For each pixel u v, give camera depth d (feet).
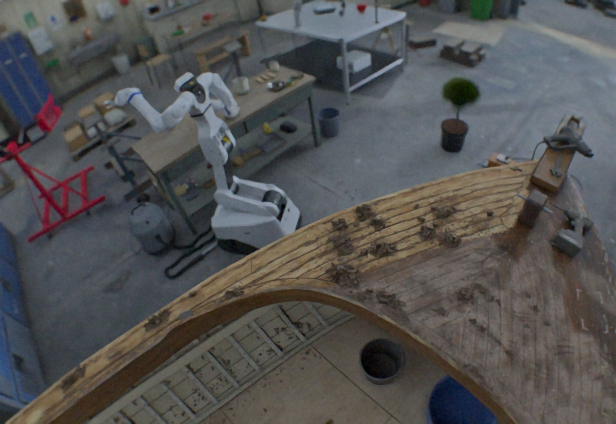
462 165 10.502
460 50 15.284
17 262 9.425
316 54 16.267
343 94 14.510
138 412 4.649
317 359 5.446
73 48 18.484
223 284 4.864
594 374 3.079
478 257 4.449
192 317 4.239
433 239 4.802
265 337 5.562
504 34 18.611
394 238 4.942
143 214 8.502
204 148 7.098
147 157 8.233
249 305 4.579
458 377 3.414
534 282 4.031
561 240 4.206
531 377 3.221
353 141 12.005
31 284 8.958
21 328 7.122
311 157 11.635
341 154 11.562
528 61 15.648
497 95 13.363
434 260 4.543
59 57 18.072
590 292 3.788
